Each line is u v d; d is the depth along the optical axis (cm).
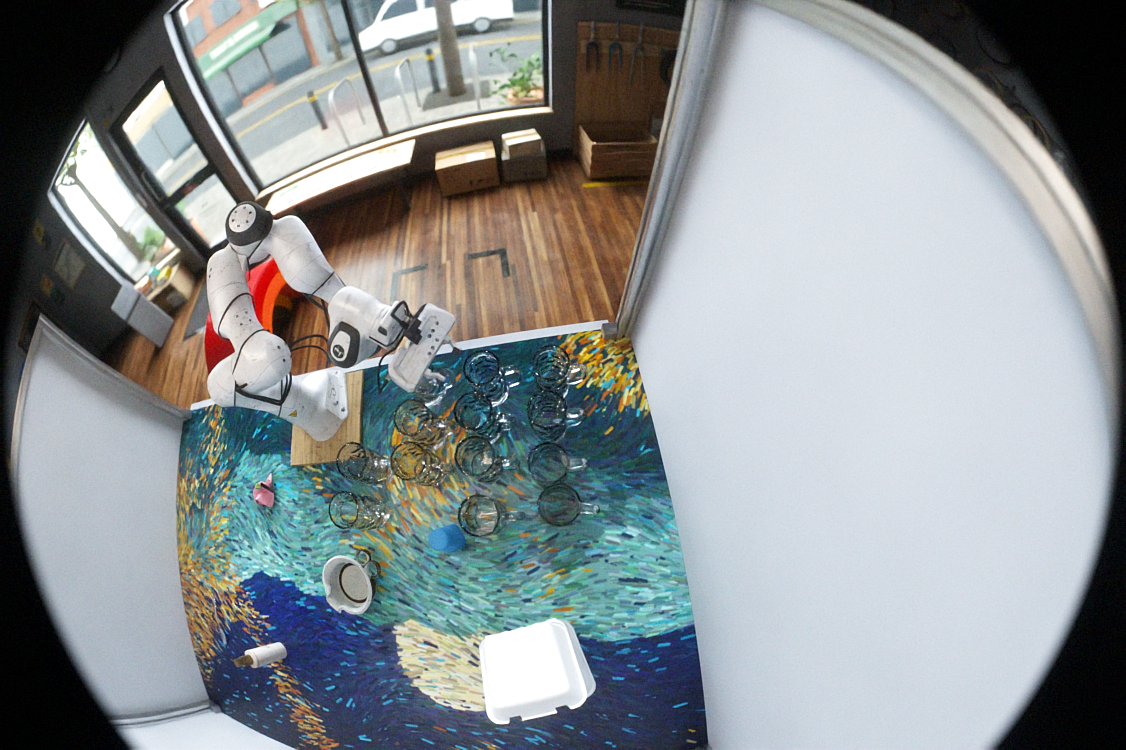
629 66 179.2
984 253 8.4
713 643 57.6
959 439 12.8
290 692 53.6
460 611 70.2
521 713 45.1
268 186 194.5
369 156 200.1
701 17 21.6
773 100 22.8
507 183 241.1
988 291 8.9
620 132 236.1
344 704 55.6
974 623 7.2
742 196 34.8
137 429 57.1
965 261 10.3
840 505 26.5
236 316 49.3
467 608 70.5
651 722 58.3
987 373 10.0
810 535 31.2
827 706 21.0
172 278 181.1
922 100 7.6
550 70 180.2
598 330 98.5
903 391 18.4
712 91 31.6
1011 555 5.9
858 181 17.8
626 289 79.9
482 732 56.8
